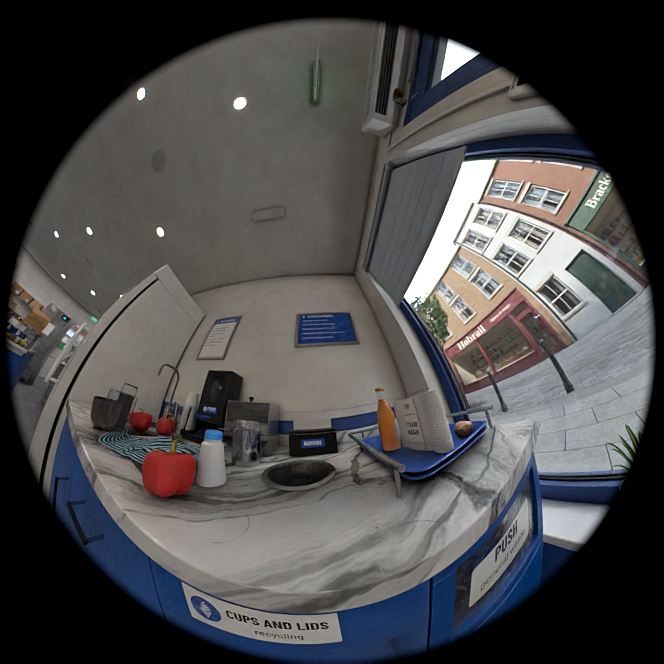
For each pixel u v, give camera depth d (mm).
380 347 820
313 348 783
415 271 528
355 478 163
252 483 129
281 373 668
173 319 545
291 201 696
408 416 244
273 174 459
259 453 236
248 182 456
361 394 627
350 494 115
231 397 465
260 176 445
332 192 666
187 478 54
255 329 846
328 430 386
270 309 986
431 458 136
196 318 795
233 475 138
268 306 1010
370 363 743
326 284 1274
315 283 1277
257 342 779
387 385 661
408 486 100
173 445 74
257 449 235
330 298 1115
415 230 439
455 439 157
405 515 51
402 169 293
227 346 725
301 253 1164
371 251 952
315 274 1416
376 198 599
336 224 933
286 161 387
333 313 975
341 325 910
